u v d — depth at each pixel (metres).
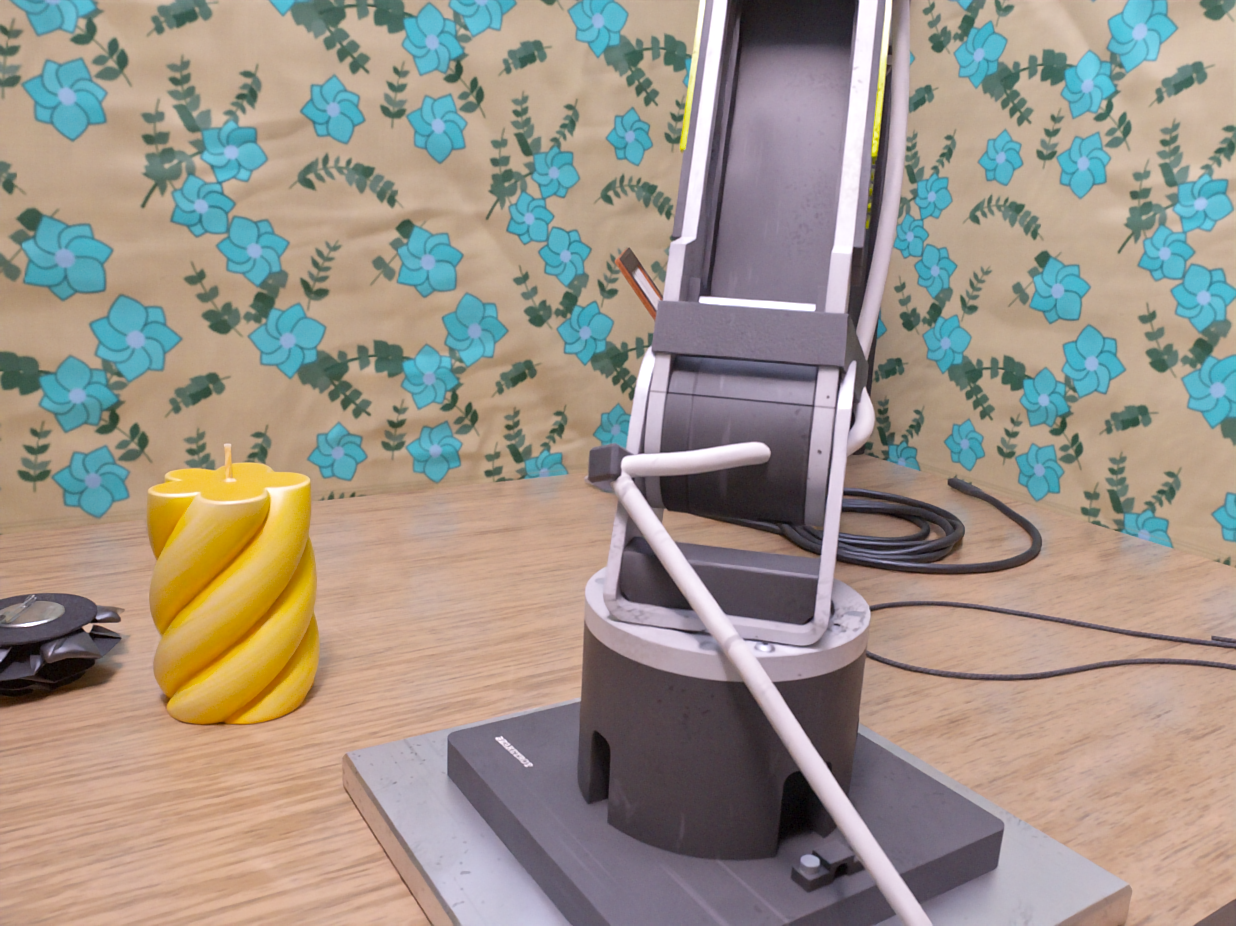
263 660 0.427
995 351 0.864
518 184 0.788
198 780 0.389
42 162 0.617
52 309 0.639
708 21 0.364
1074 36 0.775
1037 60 0.804
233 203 0.682
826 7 0.389
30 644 0.445
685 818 0.307
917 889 0.312
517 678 0.490
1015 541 0.745
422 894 0.321
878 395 0.983
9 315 0.626
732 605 0.307
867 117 0.345
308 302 0.724
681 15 0.830
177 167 0.658
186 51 0.645
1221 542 0.714
